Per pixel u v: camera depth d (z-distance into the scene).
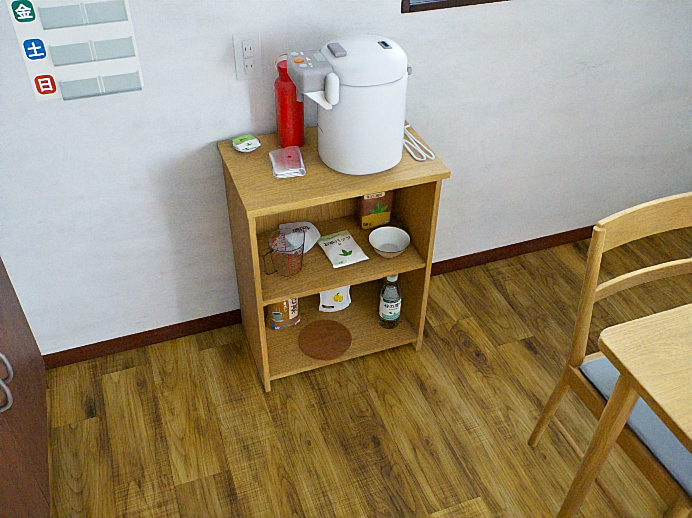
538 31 1.969
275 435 1.925
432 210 1.822
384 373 2.106
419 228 1.935
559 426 1.750
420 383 2.078
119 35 1.563
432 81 1.947
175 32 1.605
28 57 1.523
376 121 1.596
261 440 1.911
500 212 2.389
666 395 1.172
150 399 2.016
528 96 2.107
